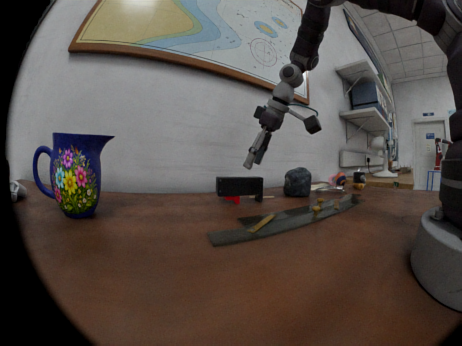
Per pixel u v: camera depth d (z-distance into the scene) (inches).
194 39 15.18
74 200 3.82
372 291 2.90
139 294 2.24
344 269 4.42
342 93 40.10
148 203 10.01
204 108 17.32
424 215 4.15
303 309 2.80
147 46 11.80
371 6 4.52
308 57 9.96
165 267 3.91
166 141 14.65
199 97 16.91
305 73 28.00
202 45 15.90
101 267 2.35
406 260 3.78
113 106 10.80
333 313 2.47
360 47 62.62
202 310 2.52
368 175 40.89
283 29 24.85
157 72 13.62
